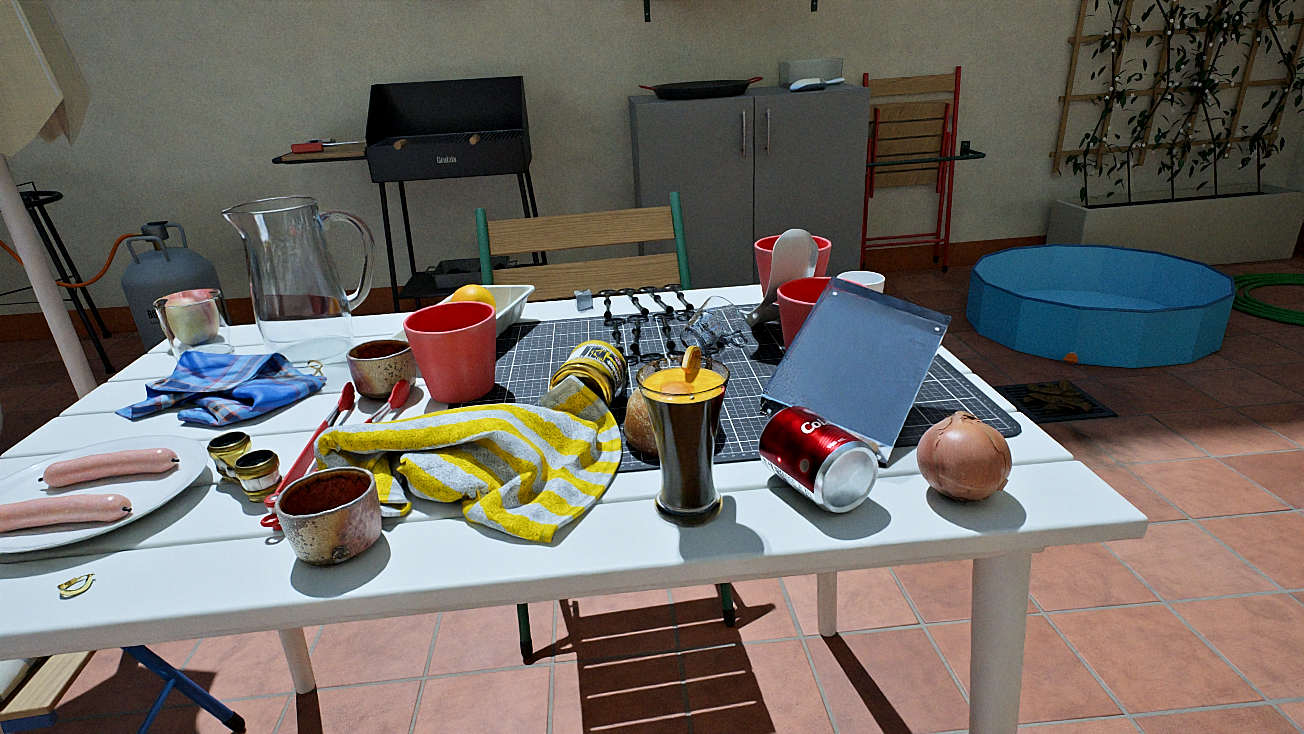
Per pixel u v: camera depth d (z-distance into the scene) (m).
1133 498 1.861
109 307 3.408
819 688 1.381
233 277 3.403
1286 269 3.347
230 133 3.164
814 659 1.443
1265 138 3.529
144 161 3.182
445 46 3.099
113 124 3.117
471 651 1.513
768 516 0.647
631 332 1.064
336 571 0.612
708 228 3.022
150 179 3.211
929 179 3.457
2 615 0.589
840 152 2.946
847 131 2.916
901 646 1.462
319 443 0.708
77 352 1.594
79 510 0.677
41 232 2.809
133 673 1.518
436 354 0.842
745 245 3.063
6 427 2.600
